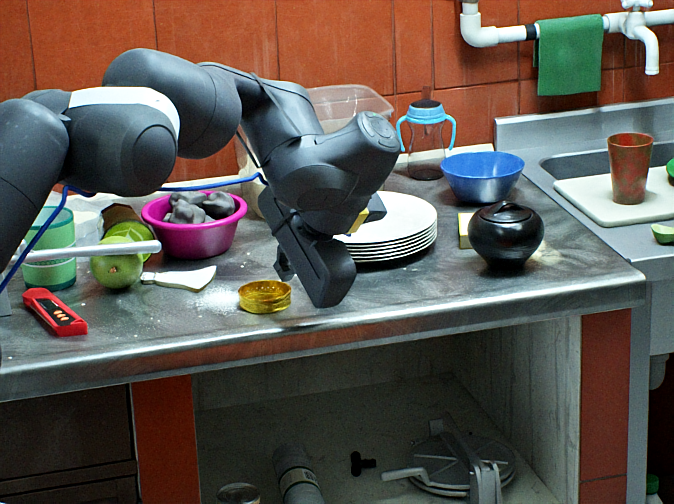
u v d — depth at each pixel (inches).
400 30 121.29
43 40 115.07
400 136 120.42
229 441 122.37
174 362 96.90
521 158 124.08
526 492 114.03
